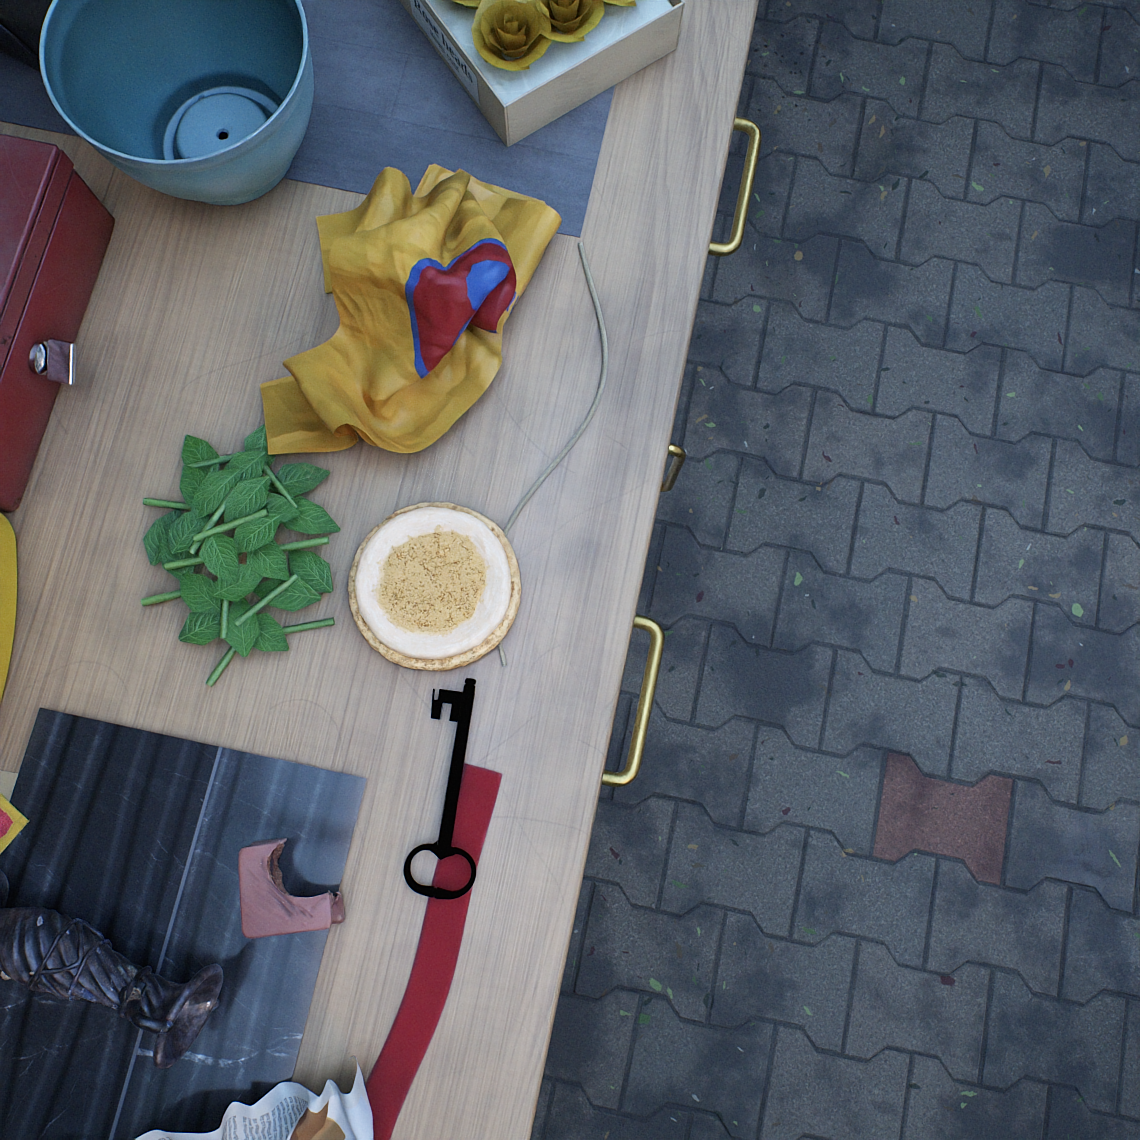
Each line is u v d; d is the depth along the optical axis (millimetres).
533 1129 1401
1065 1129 1412
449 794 609
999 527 1591
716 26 734
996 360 1651
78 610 638
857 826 1493
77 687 628
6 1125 573
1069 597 1570
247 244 692
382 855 610
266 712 627
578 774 622
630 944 1453
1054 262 1689
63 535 648
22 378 624
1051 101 1752
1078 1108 1418
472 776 619
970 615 1562
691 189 706
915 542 1584
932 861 1485
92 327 678
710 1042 1429
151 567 644
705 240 698
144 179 618
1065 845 1492
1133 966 1458
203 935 596
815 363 1644
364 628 622
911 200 1708
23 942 546
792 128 1734
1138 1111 1419
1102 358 1654
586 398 673
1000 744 1521
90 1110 576
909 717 1528
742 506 1592
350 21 728
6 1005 586
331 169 704
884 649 1550
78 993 547
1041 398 1638
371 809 615
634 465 664
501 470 661
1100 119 1746
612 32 688
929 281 1678
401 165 705
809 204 1704
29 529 648
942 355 1652
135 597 640
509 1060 587
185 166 591
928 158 1725
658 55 722
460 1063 587
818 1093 1417
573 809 617
